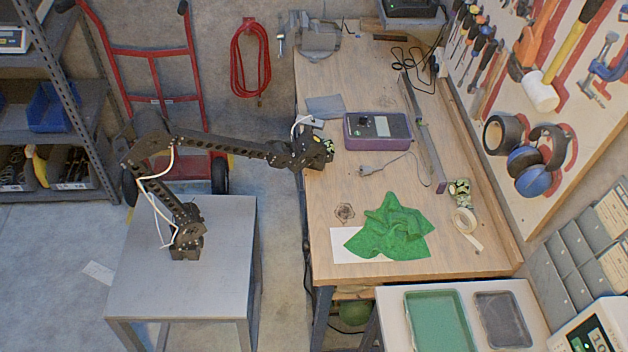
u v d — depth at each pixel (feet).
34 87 7.430
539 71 3.607
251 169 8.868
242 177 8.721
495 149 4.058
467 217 4.443
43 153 8.090
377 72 6.301
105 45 6.224
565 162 3.487
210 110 8.481
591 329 2.875
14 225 7.715
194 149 9.117
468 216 4.431
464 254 4.455
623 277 2.997
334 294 5.023
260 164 8.968
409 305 3.983
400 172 5.108
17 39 5.650
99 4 6.720
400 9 5.722
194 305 4.439
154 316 4.345
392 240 4.370
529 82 3.577
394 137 5.199
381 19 5.883
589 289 3.272
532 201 3.939
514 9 4.146
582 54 3.271
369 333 4.682
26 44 5.698
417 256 4.388
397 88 6.097
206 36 7.280
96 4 6.716
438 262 4.376
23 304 6.840
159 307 4.404
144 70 7.673
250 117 8.706
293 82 8.148
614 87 2.979
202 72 7.808
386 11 5.811
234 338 6.703
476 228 4.669
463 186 4.802
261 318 6.926
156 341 6.604
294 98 8.438
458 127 5.531
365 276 4.228
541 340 3.869
